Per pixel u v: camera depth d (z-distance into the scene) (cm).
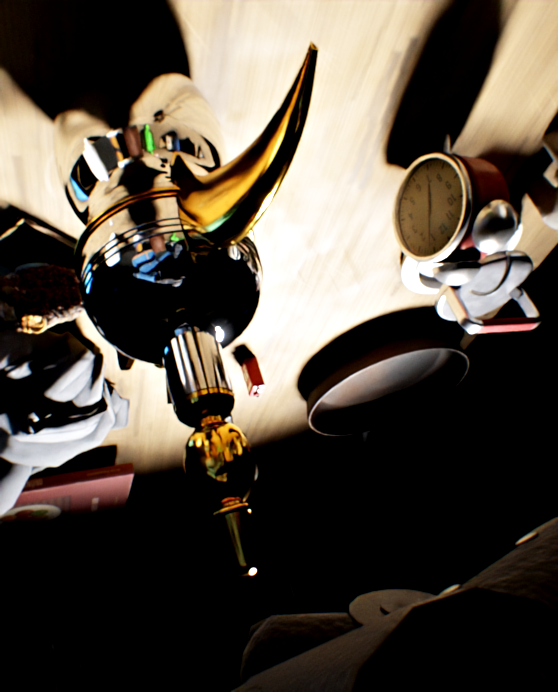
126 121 33.1
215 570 194.9
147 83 34.5
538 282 228.2
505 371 372.8
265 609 191.4
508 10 43.7
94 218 30.4
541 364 382.1
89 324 60.0
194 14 37.0
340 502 307.8
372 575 253.9
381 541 300.8
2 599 246.3
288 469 311.6
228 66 40.7
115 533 234.6
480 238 47.3
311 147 49.1
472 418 360.4
